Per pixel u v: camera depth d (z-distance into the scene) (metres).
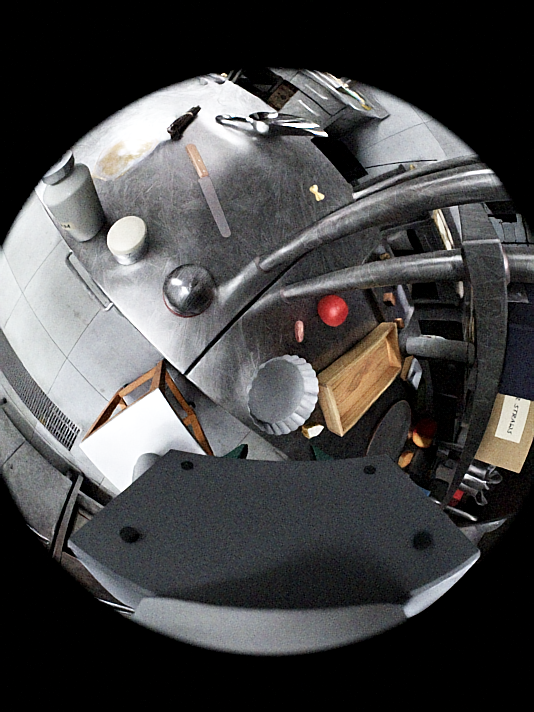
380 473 0.076
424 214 0.890
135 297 0.263
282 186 0.348
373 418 0.592
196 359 0.327
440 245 0.969
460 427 1.872
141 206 0.232
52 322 0.660
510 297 0.113
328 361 0.460
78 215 0.130
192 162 0.247
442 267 0.129
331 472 0.083
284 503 0.063
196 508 0.056
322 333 0.442
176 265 0.287
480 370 0.147
